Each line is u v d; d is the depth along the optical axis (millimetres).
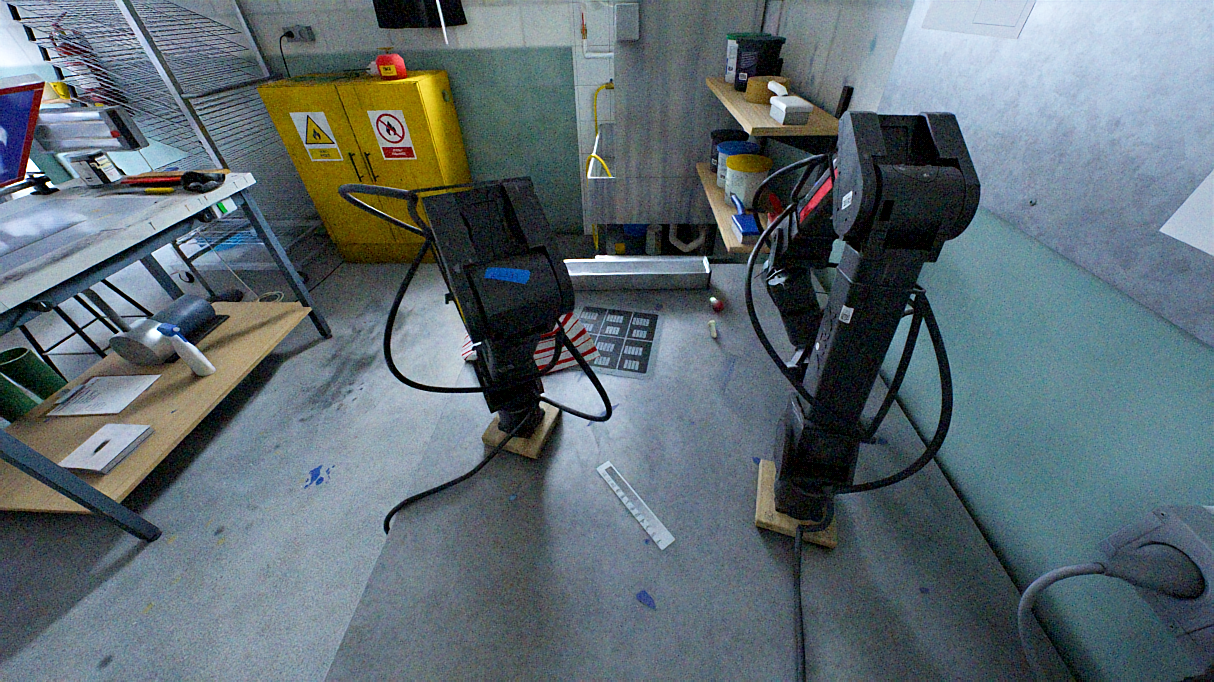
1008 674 395
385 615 447
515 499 548
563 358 754
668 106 1601
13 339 2302
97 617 1227
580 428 636
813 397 424
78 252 1190
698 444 608
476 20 2308
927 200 309
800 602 440
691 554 489
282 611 1233
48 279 1111
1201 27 320
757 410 655
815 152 953
